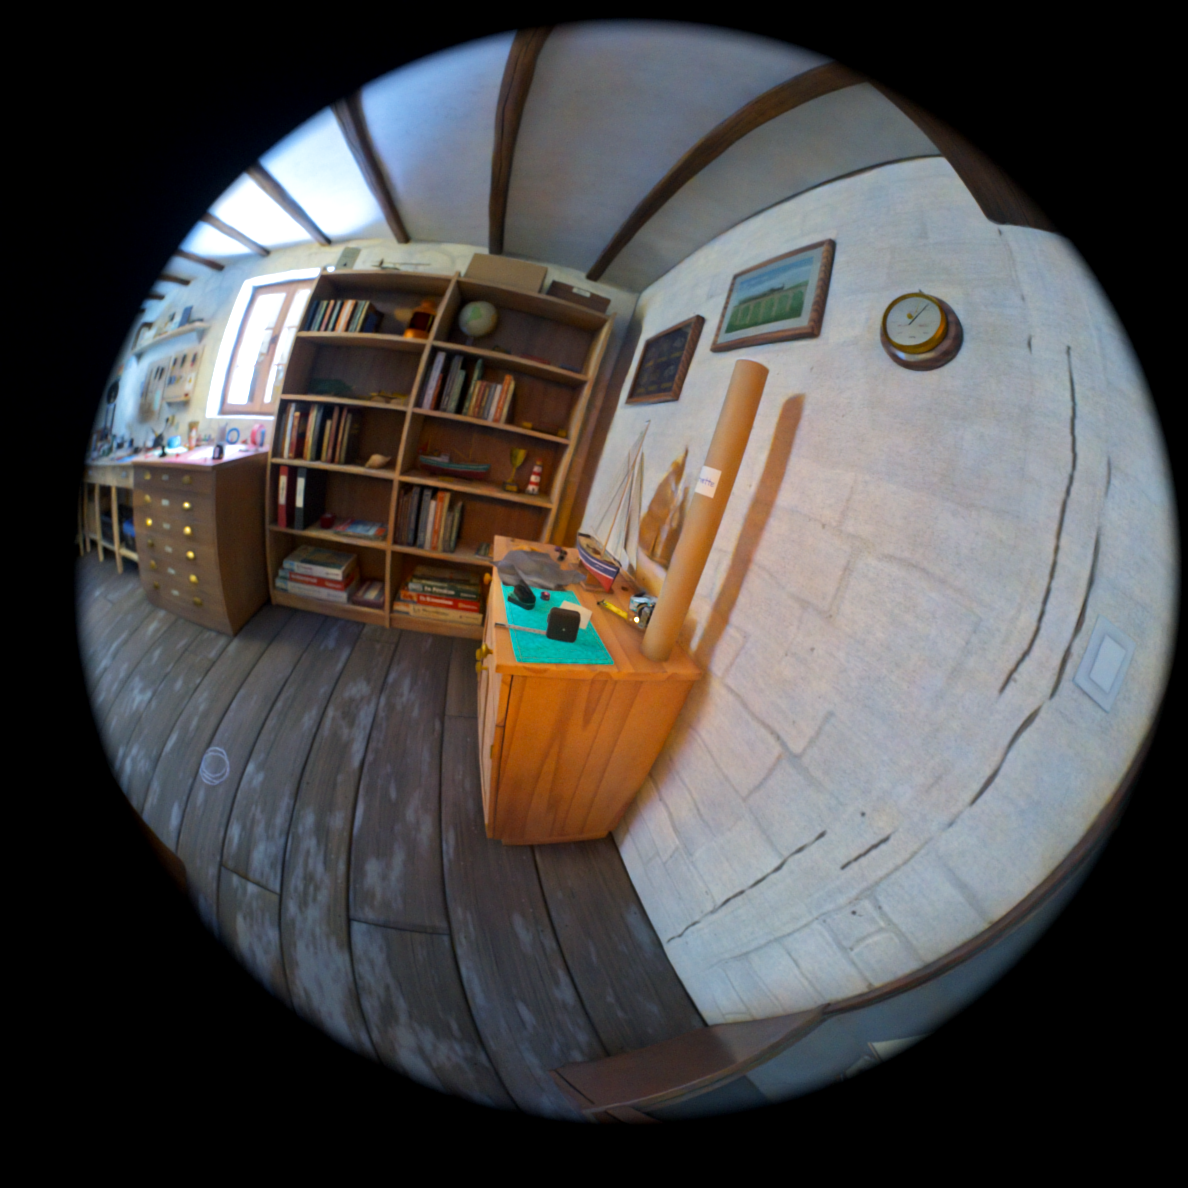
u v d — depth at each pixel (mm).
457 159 459
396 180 477
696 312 993
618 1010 345
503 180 622
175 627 603
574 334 1593
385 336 1050
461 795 919
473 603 1721
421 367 1180
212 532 700
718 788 617
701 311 963
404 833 692
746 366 527
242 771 477
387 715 1087
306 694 942
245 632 967
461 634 1762
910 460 370
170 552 559
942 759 260
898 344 333
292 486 1164
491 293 1216
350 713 997
